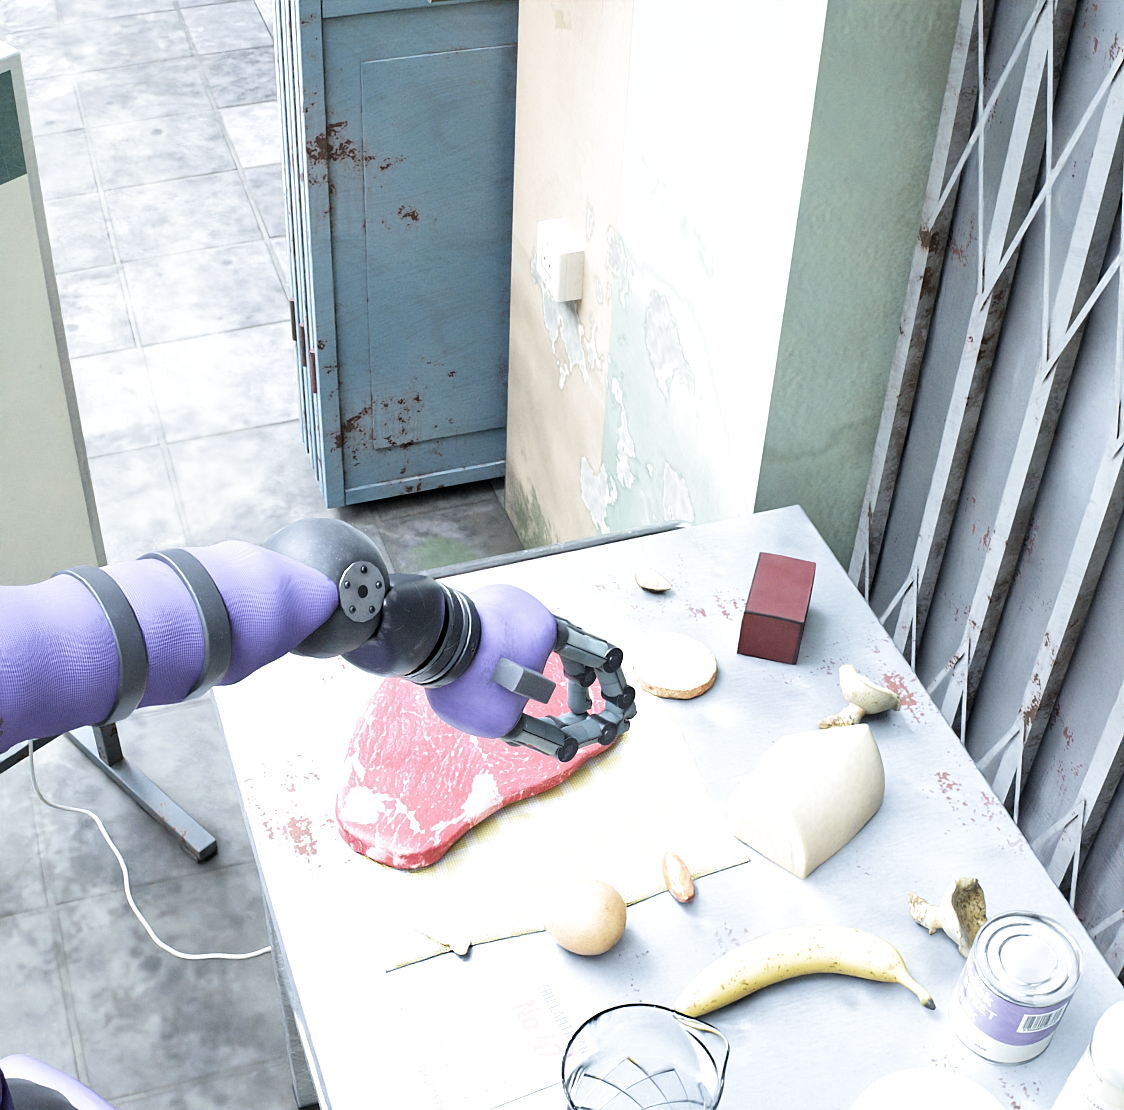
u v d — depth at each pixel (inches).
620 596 55.69
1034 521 56.48
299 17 79.89
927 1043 43.04
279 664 52.68
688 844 47.87
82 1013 75.83
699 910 46.17
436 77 84.76
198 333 117.75
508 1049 42.50
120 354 115.63
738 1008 43.75
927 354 61.34
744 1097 41.70
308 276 91.62
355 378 96.14
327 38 81.40
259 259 125.44
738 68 58.95
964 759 50.75
